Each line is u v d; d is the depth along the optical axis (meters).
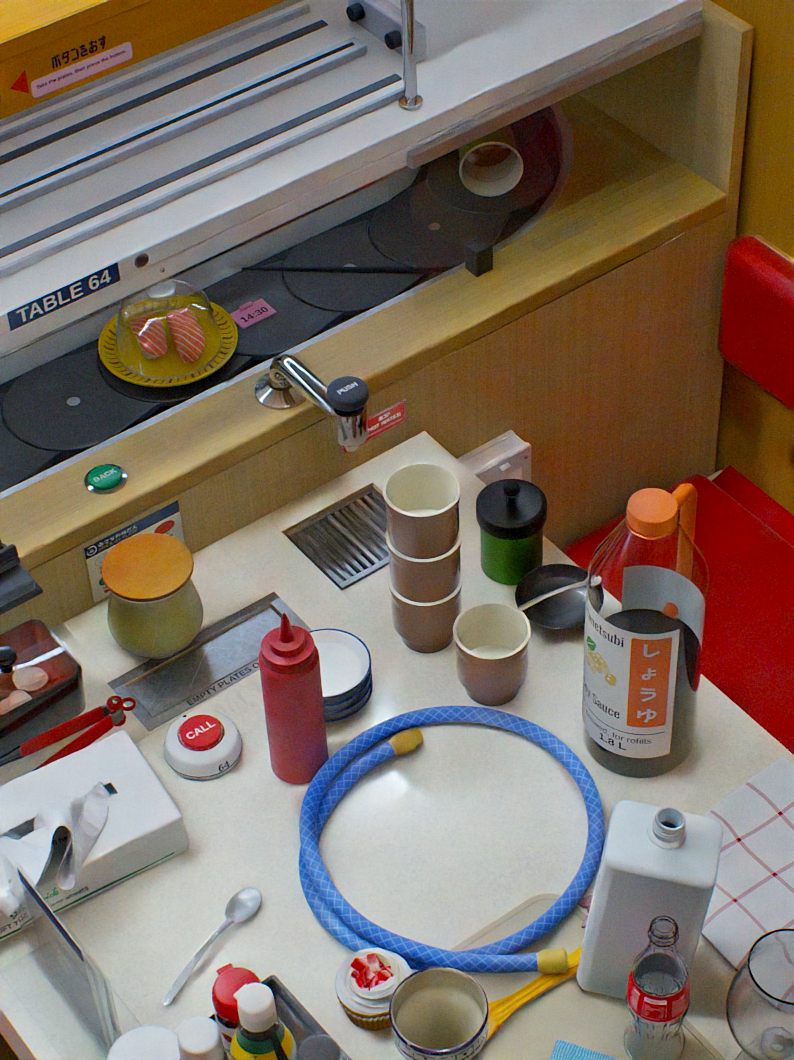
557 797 2.061
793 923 1.949
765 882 1.980
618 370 2.589
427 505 2.130
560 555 2.285
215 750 2.078
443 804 2.059
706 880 1.770
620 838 1.792
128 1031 1.790
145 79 2.340
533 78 2.303
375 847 2.026
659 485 2.785
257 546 2.307
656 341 2.603
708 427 2.780
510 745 2.107
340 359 2.339
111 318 2.390
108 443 2.265
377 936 1.922
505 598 2.244
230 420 2.276
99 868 1.974
